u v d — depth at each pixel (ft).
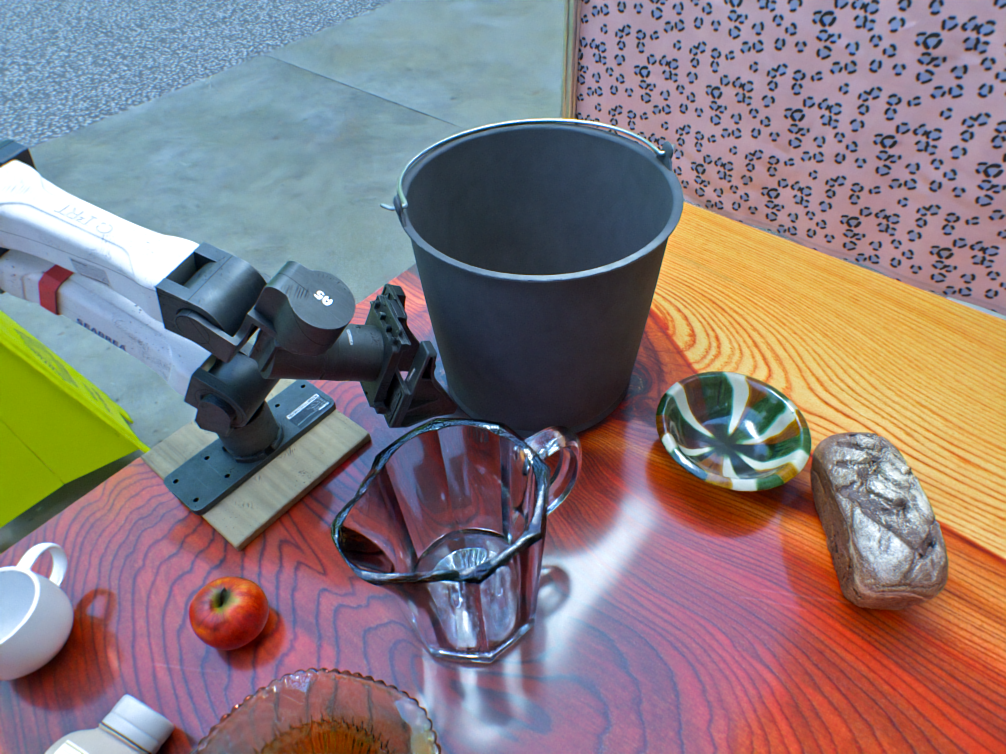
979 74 2.518
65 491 5.628
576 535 2.286
